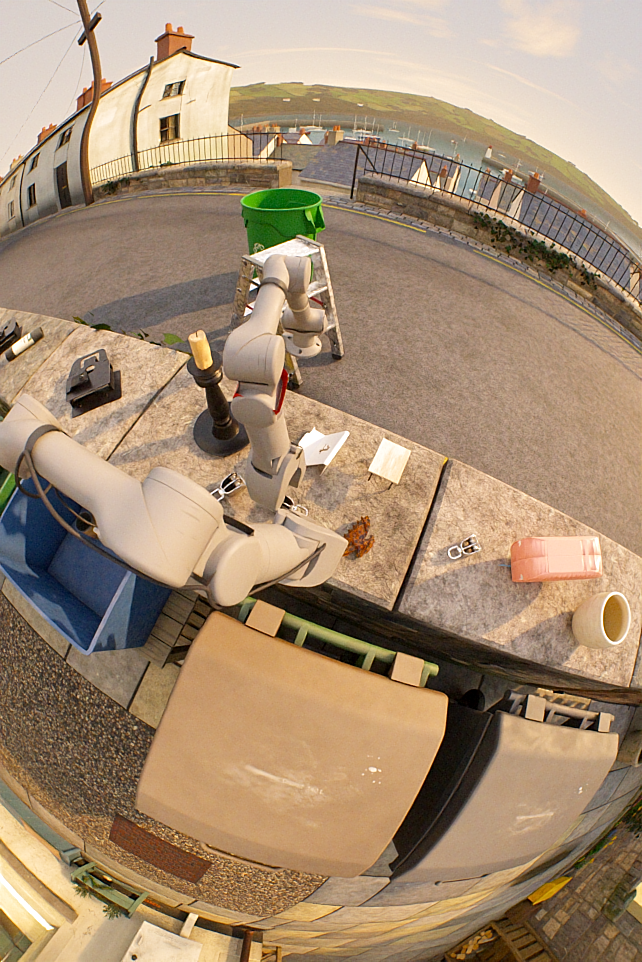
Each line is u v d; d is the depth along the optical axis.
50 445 0.197
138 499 0.198
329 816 0.398
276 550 0.331
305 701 0.487
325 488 0.751
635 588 0.702
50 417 0.258
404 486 0.770
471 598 0.672
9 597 1.326
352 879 0.862
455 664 1.463
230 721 0.461
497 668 1.137
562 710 0.541
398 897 0.722
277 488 0.577
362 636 1.495
